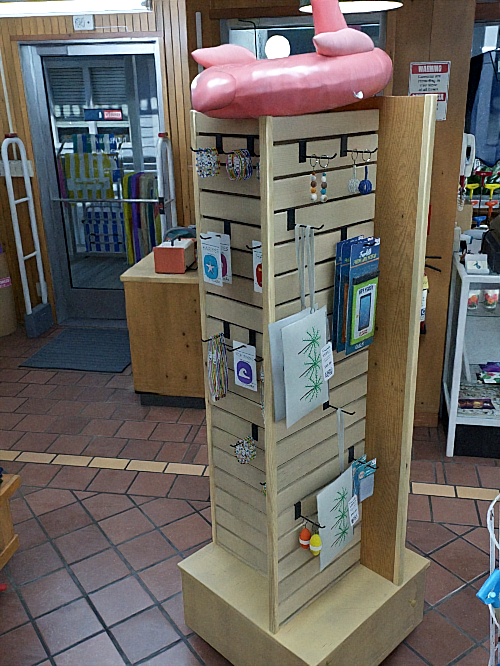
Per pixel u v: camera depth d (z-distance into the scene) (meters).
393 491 2.026
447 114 3.115
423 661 2.218
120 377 4.420
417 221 1.710
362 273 1.707
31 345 5.011
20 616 2.447
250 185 1.734
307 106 1.436
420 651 2.255
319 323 1.636
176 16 4.461
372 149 1.726
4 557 2.545
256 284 1.768
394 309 1.840
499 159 4.356
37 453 3.525
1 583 2.611
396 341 1.865
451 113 3.111
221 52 1.641
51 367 4.579
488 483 3.171
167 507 3.044
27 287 5.019
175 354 3.852
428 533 2.831
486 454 3.375
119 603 2.491
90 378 4.416
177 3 4.433
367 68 1.482
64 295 5.494
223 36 3.217
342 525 1.957
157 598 2.510
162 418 3.859
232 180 1.684
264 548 2.127
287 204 1.547
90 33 4.586
